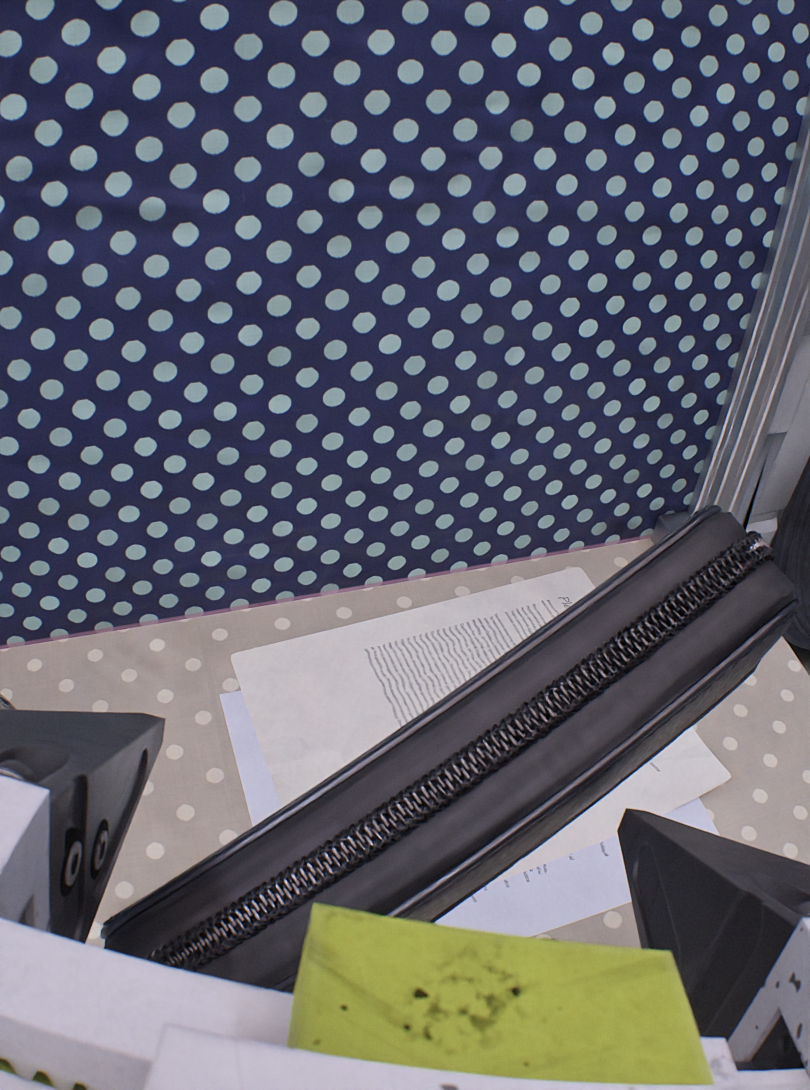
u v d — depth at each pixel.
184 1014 0.059
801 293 0.554
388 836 0.129
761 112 0.475
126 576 0.586
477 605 0.659
